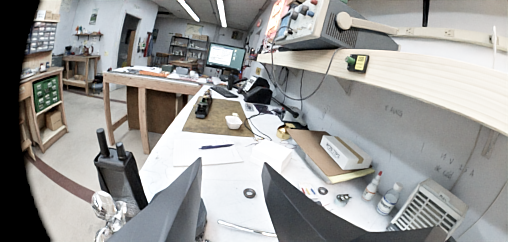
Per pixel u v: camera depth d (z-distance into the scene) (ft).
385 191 1.485
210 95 3.049
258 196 1.173
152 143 4.786
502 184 0.365
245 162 1.586
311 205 0.169
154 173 0.910
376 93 1.847
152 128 5.182
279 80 5.260
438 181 0.969
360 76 0.895
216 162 1.387
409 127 1.384
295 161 1.893
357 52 0.931
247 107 3.506
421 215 0.748
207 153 1.467
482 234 0.345
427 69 0.517
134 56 9.536
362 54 0.863
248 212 0.978
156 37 16.856
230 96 3.927
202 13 14.838
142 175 0.814
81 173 1.308
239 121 2.344
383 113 1.719
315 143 1.956
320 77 3.067
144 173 0.844
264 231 0.825
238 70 6.128
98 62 5.368
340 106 2.449
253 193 1.164
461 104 0.372
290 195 0.183
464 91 0.361
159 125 5.317
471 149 0.740
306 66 1.538
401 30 1.455
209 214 0.831
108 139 3.323
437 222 0.609
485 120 0.272
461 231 0.558
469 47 0.771
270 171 0.234
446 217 0.559
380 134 1.718
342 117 2.375
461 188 0.735
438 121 1.092
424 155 1.173
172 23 17.443
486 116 0.269
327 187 1.519
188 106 2.542
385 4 1.704
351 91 2.265
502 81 0.203
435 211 0.669
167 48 18.429
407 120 1.417
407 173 1.300
